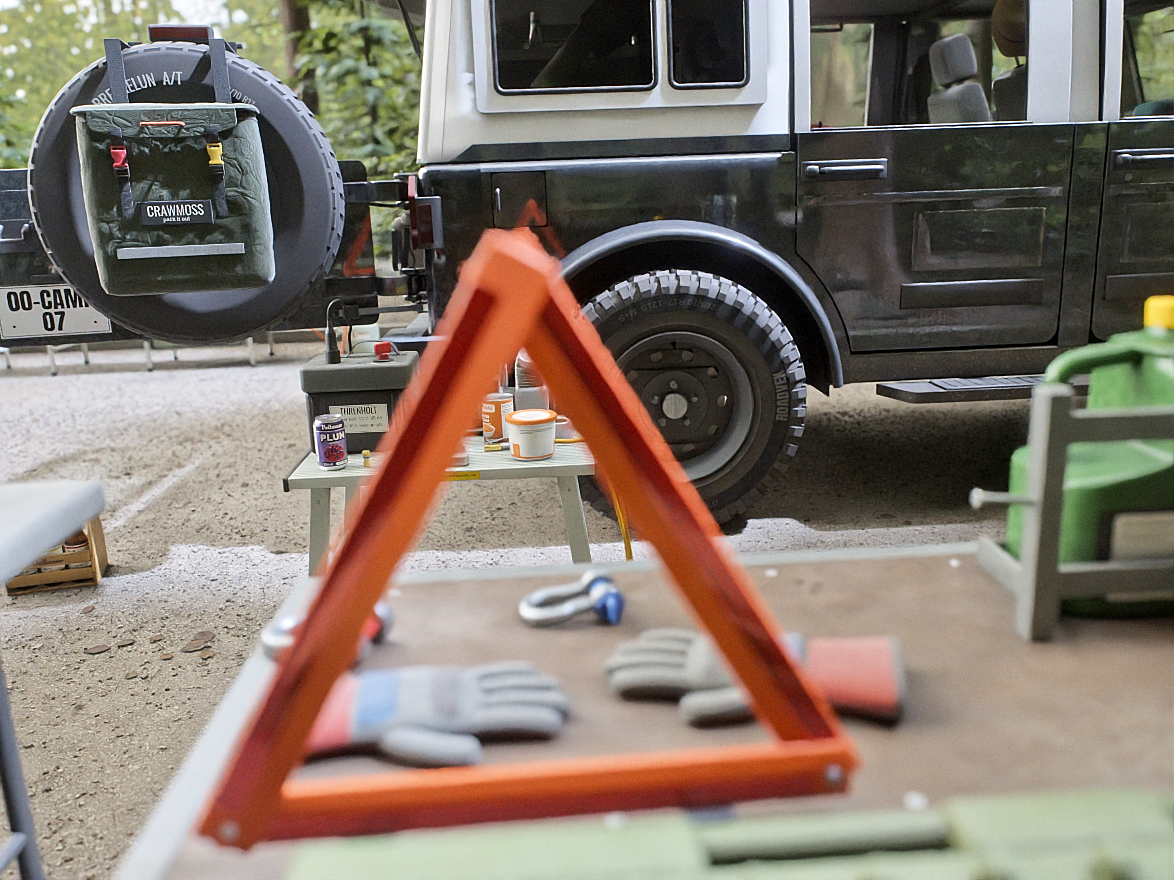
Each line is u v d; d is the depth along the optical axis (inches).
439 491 22.50
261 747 23.64
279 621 37.55
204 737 30.88
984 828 20.23
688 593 24.25
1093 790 26.63
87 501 41.19
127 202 92.21
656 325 109.79
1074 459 37.74
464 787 24.71
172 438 176.17
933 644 35.37
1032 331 118.34
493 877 19.31
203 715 79.60
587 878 19.24
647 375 113.92
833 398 189.07
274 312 105.11
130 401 212.25
